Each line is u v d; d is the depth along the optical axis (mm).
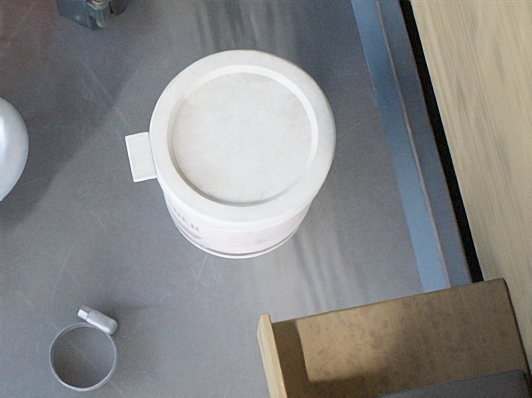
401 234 731
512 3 431
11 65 778
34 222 754
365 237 732
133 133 760
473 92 498
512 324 499
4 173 718
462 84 511
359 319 506
